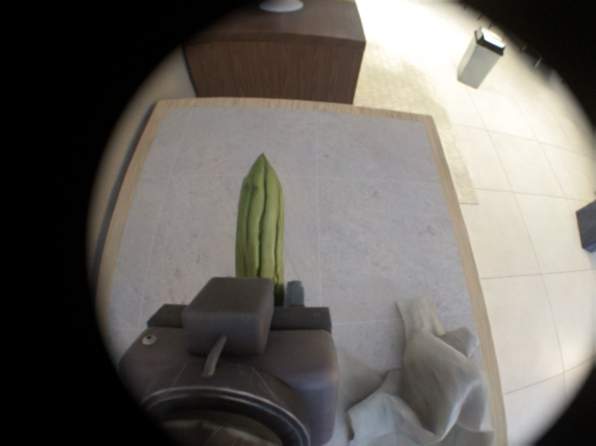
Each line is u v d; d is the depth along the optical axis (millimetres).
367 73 1738
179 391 65
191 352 87
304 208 358
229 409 70
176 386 66
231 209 336
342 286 325
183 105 393
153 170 334
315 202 365
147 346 86
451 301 347
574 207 1663
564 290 1341
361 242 355
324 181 383
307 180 378
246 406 71
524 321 1207
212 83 560
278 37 479
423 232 382
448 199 419
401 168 424
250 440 63
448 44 2275
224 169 357
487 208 1449
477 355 324
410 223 384
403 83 1774
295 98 642
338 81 605
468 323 339
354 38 505
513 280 1289
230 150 372
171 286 282
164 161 343
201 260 302
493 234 1381
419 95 1750
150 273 282
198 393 67
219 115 396
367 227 366
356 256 345
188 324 83
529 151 1792
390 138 447
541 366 1128
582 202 1718
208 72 529
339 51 528
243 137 386
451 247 382
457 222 404
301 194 366
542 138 1927
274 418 75
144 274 280
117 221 296
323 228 352
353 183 392
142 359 79
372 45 1932
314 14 529
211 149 367
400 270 350
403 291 339
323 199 370
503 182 1572
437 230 389
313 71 571
